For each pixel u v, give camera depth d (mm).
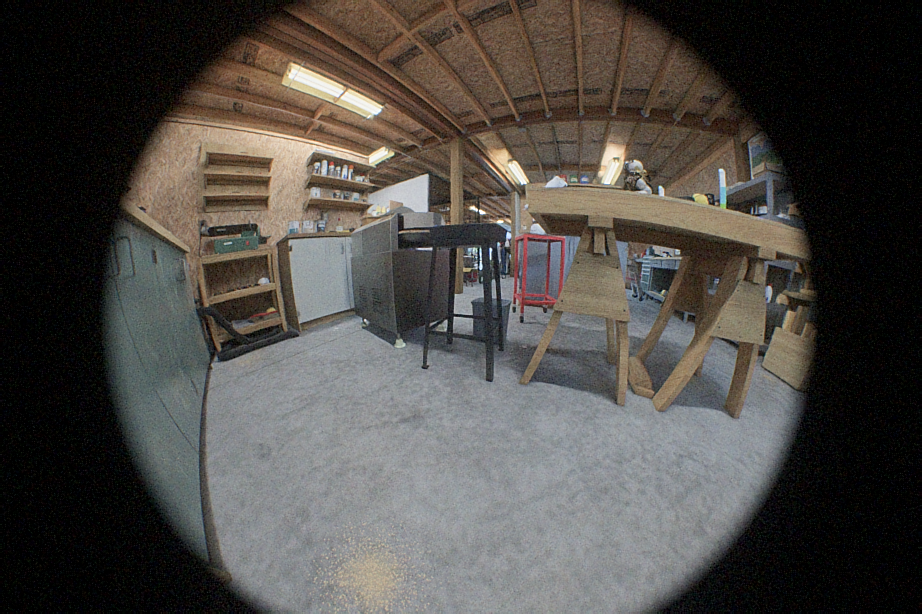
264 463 370
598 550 205
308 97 1049
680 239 690
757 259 234
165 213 492
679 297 706
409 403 787
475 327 1380
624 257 1635
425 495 404
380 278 1235
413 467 492
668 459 355
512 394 841
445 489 425
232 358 933
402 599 150
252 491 270
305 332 1520
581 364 1041
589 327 1636
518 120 1885
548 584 166
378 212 3814
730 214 257
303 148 1390
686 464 307
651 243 801
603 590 122
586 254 624
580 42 564
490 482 444
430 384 925
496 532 301
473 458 531
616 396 697
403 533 294
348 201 1928
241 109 816
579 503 334
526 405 764
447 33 706
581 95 1167
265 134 982
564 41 641
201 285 768
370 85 1234
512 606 137
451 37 749
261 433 475
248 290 1129
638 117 1154
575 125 1851
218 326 1064
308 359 1074
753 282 264
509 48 835
